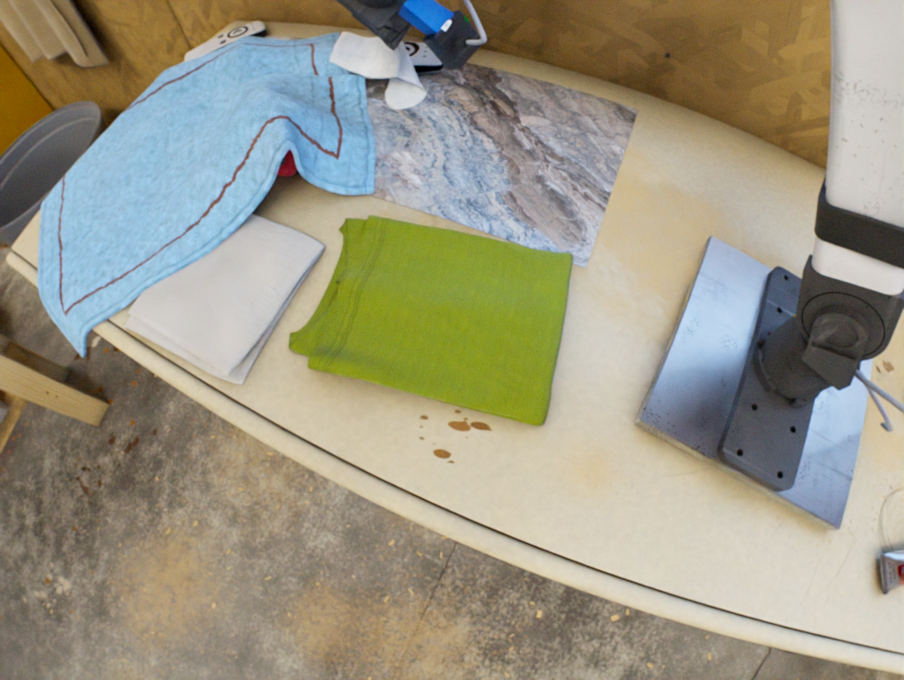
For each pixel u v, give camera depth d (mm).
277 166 358
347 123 444
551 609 1015
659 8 390
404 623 1003
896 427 311
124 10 651
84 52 703
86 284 380
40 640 891
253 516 1113
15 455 1150
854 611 248
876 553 266
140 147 455
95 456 1167
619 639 973
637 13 407
